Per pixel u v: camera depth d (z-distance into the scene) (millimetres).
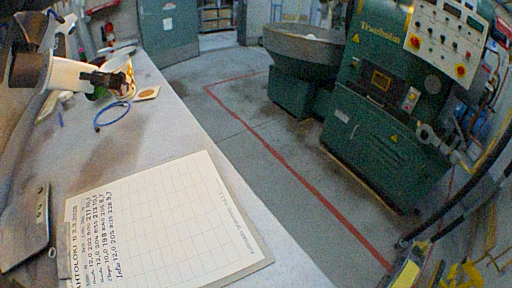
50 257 159
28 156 310
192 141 364
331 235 1112
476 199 968
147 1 1995
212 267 206
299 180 1419
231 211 262
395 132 1011
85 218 227
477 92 531
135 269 191
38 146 340
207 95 2251
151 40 2464
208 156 333
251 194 288
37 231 173
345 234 1111
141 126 395
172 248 218
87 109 459
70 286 145
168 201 267
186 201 269
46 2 328
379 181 1248
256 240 235
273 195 1325
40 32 115
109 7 1857
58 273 146
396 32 734
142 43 2418
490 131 1426
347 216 1204
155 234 229
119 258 197
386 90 962
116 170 306
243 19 3411
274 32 1377
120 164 316
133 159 326
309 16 4174
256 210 269
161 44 2639
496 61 932
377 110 1078
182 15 2580
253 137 1737
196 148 352
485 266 452
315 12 4104
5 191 199
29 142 351
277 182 1403
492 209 738
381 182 1234
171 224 242
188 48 3075
